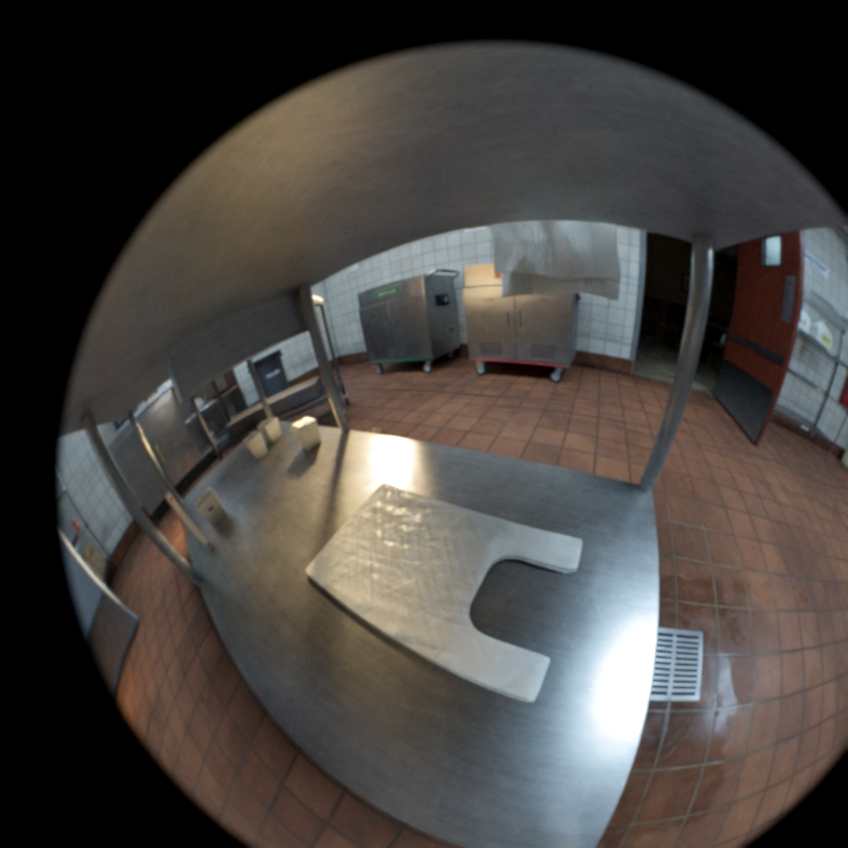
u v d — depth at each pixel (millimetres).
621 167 91
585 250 352
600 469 1004
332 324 2698
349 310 2483
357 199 141
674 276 3583
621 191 143
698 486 893
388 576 410
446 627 344
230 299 238
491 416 1386
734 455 1062
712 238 171
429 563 433
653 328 4682
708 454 1070
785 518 676
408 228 304
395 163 91
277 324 489
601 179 127
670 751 248
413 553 449
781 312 615
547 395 1597
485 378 1901
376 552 449
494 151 94
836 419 900
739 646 389
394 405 1613
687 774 176
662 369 2311
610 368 2044
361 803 173
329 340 1378
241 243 95
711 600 525
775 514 707
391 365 2560
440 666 303
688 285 3548
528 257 394
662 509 816
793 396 1207
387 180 120
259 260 170
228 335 347
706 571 600
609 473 983
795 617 356
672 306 4099
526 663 297
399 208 205
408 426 1357
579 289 440
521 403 1506
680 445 1134
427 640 326
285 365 2255
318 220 153
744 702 258
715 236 158
